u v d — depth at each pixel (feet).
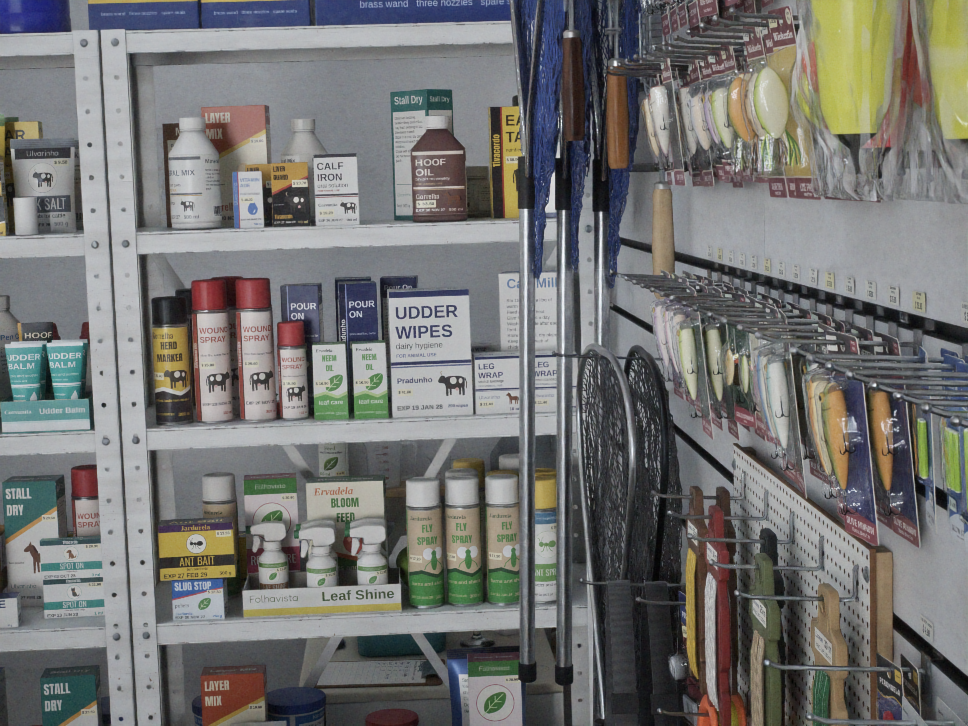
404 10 8.681
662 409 6.257
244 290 8.803
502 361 8.896
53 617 9.044
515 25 7.928
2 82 13.229
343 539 9.345
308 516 9.325
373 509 9.324
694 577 5.413
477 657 9.369
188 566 8.893
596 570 7.317
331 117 13.398
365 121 13.417
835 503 4.570
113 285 8.732
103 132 8.596
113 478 8.764
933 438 3.716
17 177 8.920
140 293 9.534
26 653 13.710
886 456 3.793
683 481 6.989
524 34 7.996
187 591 8.908
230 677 9.251
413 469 13.729
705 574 5.375
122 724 8.901
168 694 9.900
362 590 8.943
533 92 7.331
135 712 8.942
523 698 9.803
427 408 8.896
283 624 8.903
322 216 8.769
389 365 9.494
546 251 13.441
